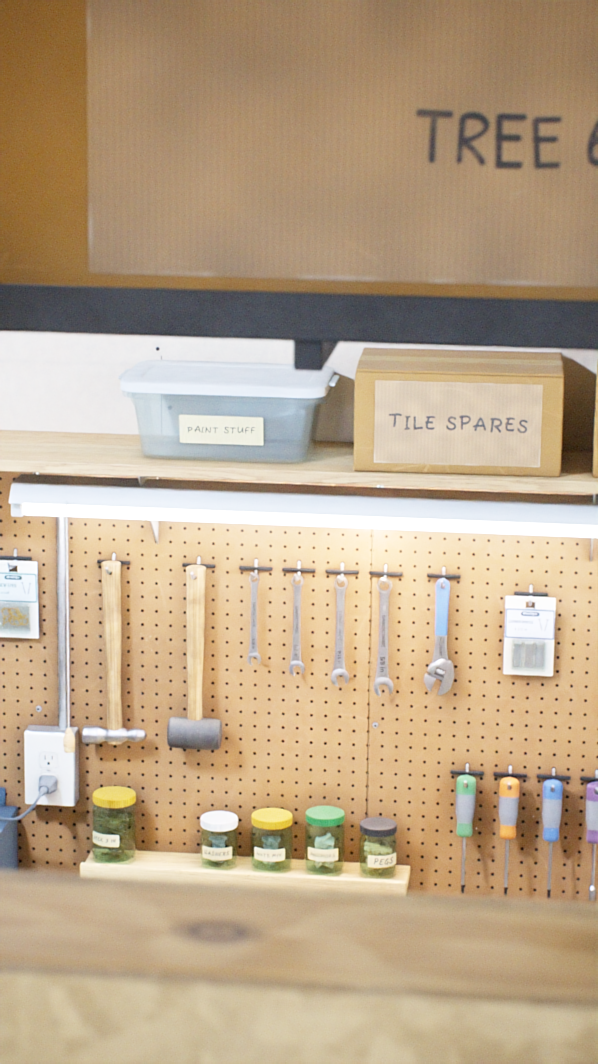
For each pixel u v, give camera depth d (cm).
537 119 211.2
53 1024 113.1
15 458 424.9
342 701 449.4
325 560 443.6
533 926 118.3
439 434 414.7
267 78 213.1
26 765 454.8
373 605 444.4
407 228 214.7
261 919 118.7
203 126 214.8
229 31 212.6
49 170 217.4
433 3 210.0
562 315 206.9
